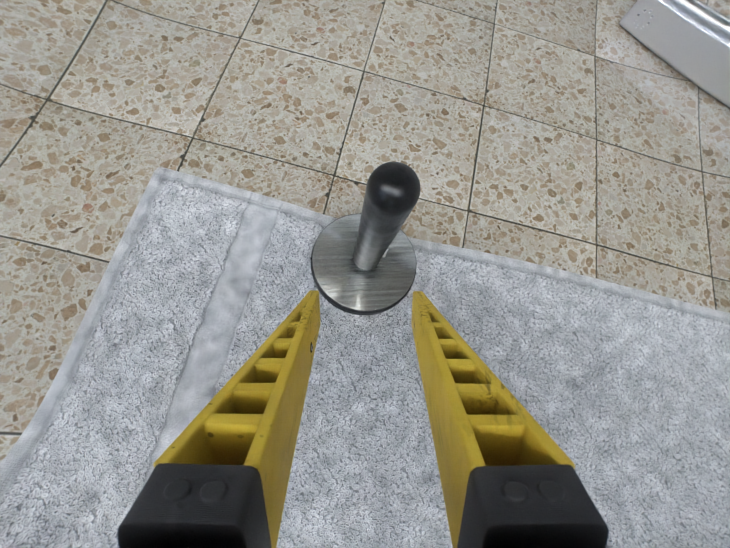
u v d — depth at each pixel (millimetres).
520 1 366
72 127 259
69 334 219
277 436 89
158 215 244
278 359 111
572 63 349
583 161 314
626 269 288
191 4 307
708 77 352
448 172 291
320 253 241
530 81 333
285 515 204
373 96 303
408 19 335
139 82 277
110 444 201
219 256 242
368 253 210
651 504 233
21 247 230
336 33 318
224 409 93
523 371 247
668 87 358
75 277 229
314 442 217
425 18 339
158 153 262
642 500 233
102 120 263
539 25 359
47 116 258
